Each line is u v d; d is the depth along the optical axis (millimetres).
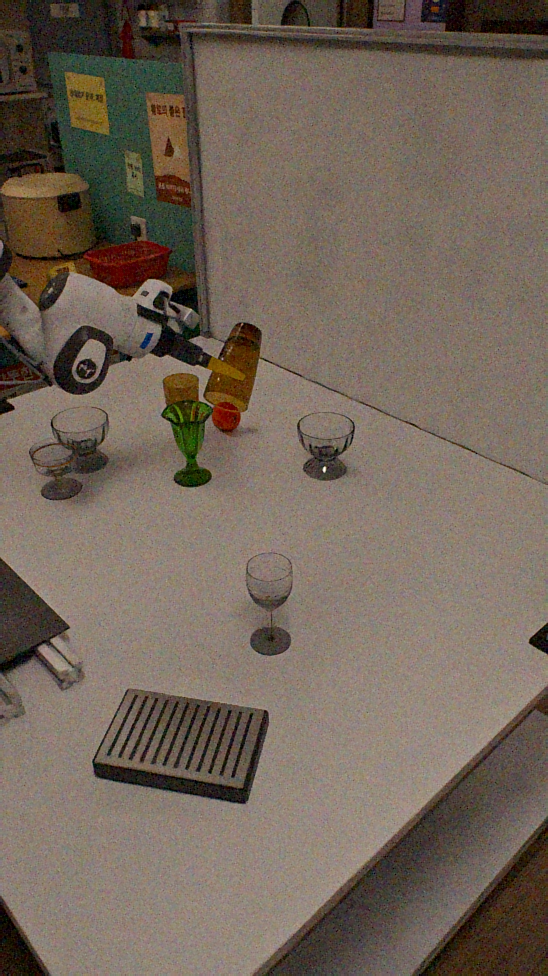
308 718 1149
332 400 2036
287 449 1821
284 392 2078
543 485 1683
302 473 1730
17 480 1712
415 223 1685
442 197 1609
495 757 1779
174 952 871
